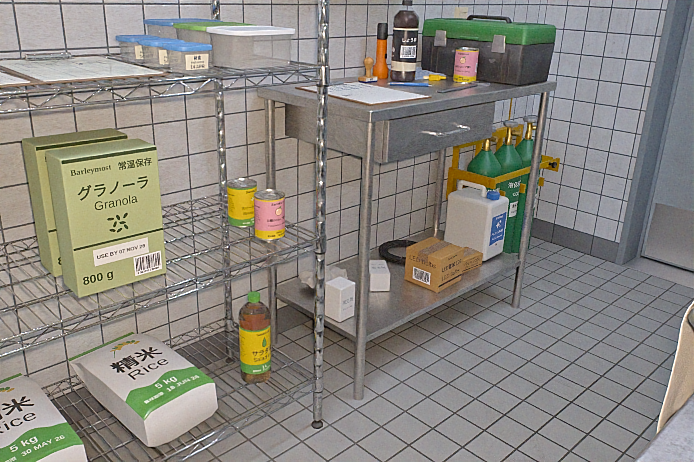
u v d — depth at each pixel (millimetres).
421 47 2278
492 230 2266
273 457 1609
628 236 2758
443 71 2149
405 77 1988
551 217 3002
